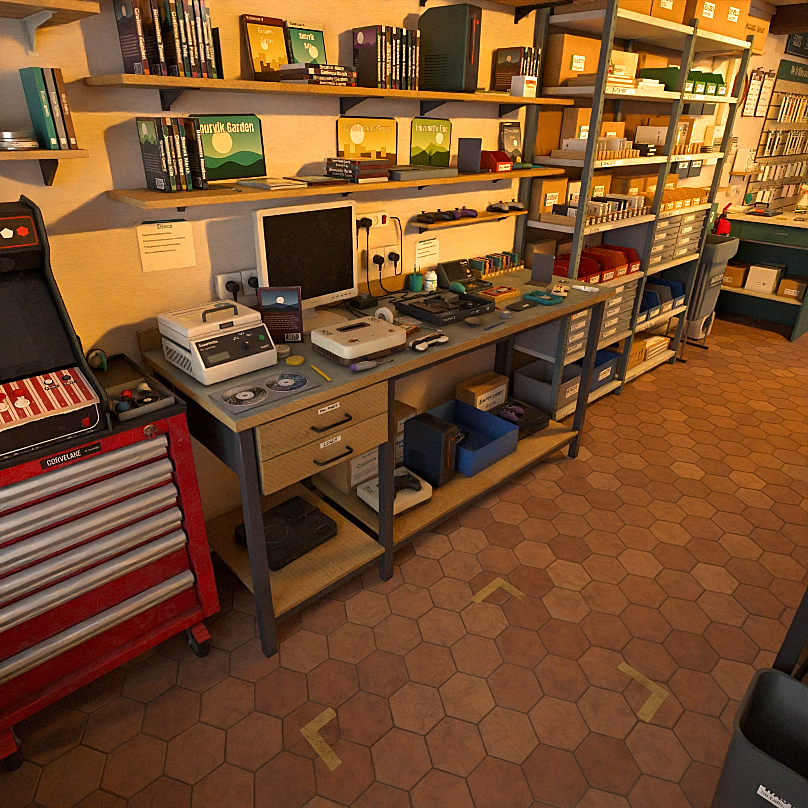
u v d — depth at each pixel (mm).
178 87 1477
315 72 1645
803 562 2299
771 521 2531
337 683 1773
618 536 2423
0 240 1252
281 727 1644
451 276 2531
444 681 1788
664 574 2224
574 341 3057
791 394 3723
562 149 2715
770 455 3035
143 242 1728
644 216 3107
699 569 2252
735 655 1892
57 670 1533
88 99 1514
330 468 2399
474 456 2457
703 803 1479
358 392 1695
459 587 2144
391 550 2117
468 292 2444
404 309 2193
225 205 1866
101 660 1608
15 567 1359
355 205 2026
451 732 1638
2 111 1403
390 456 1927
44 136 1392
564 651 1894
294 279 1941
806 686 1340
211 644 1895
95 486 1421
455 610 2044
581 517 2534
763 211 4546
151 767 1537
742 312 5239
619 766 1560
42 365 1342
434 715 1684
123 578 1577
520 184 2867
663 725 1669
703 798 1490
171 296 1846
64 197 1552
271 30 1757
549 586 2156
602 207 2840
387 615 2019
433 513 2269
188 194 1565
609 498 2665
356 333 1804
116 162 1608
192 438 2073
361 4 1956
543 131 2809
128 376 1655
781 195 5571
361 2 1954
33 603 1401
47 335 1361
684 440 3161
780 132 4965
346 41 1964
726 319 5115
